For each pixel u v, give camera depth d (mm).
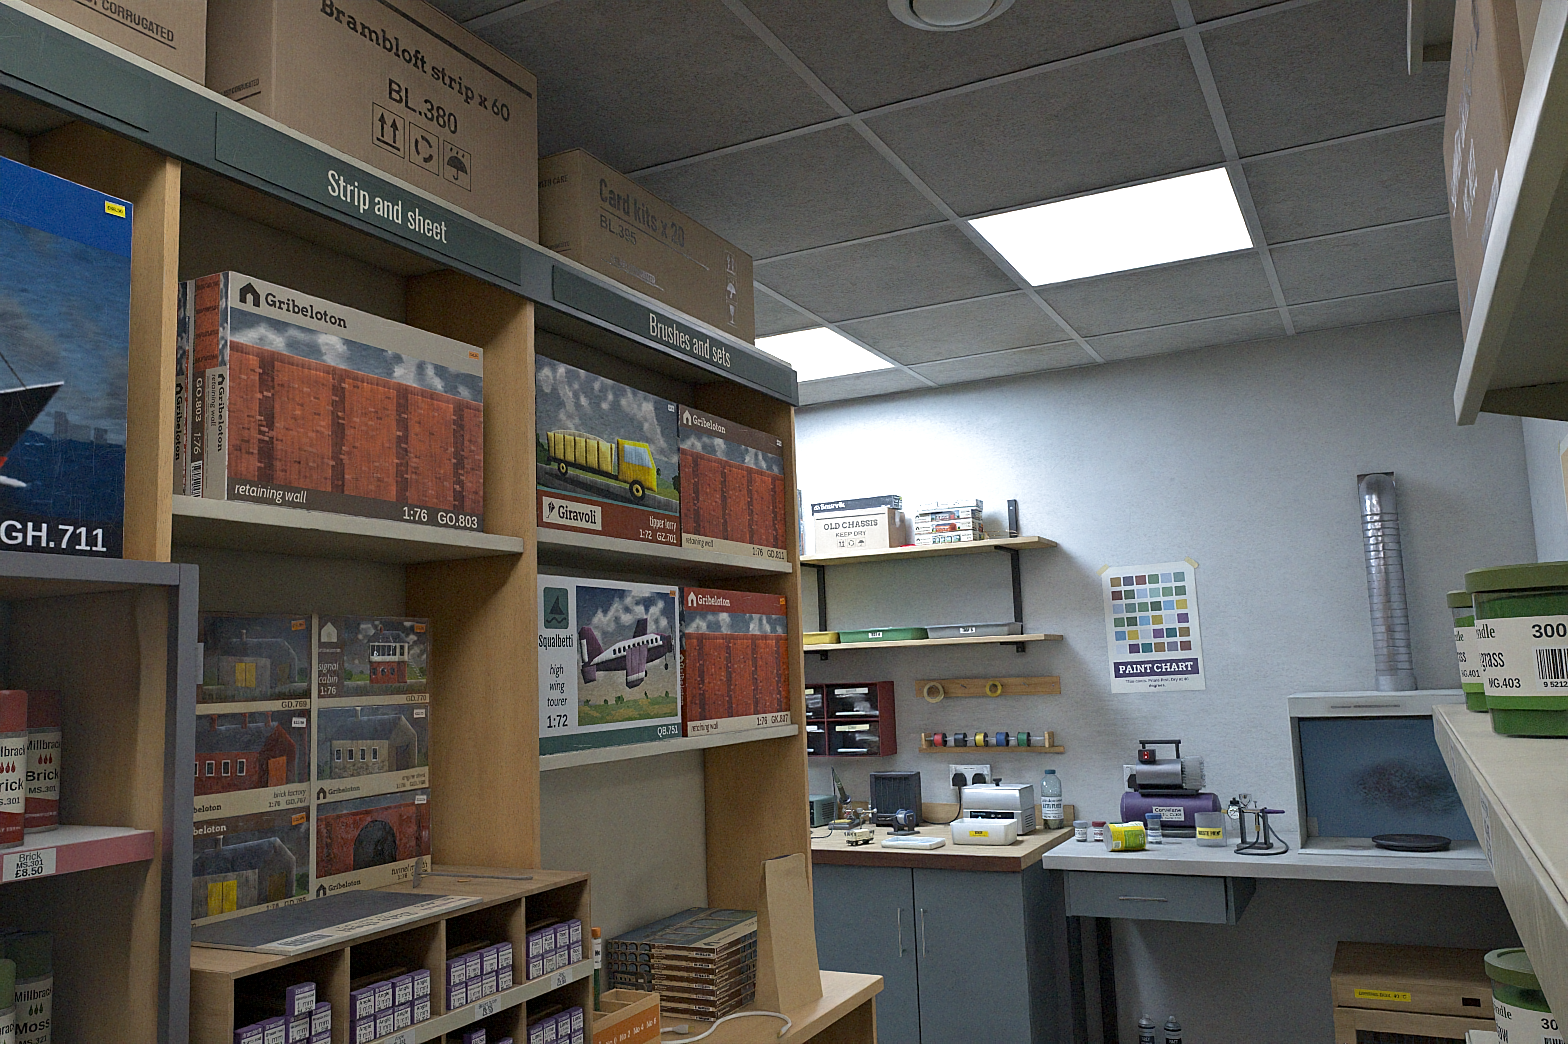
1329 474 3785
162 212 1278
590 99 2119
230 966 1176
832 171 2466
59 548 1106
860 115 2215
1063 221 2794
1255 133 2361
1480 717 867
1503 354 952
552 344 2268
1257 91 2184
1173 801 3702
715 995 2134
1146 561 4014
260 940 1264
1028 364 4125
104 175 1330
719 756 2605
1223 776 3844
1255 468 3886
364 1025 1298
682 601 2181
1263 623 3832
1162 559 3991
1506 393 1077
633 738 2002
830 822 4182
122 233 1191
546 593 1822
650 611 2083
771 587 2586
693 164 2409
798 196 2588
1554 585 647
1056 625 4131
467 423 1698
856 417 4547
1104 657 4048
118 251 1186
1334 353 3811
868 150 2373
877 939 3639
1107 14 1905
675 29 1901
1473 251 891
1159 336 3825
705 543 2271
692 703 2172
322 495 1460
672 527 2174
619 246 2060
